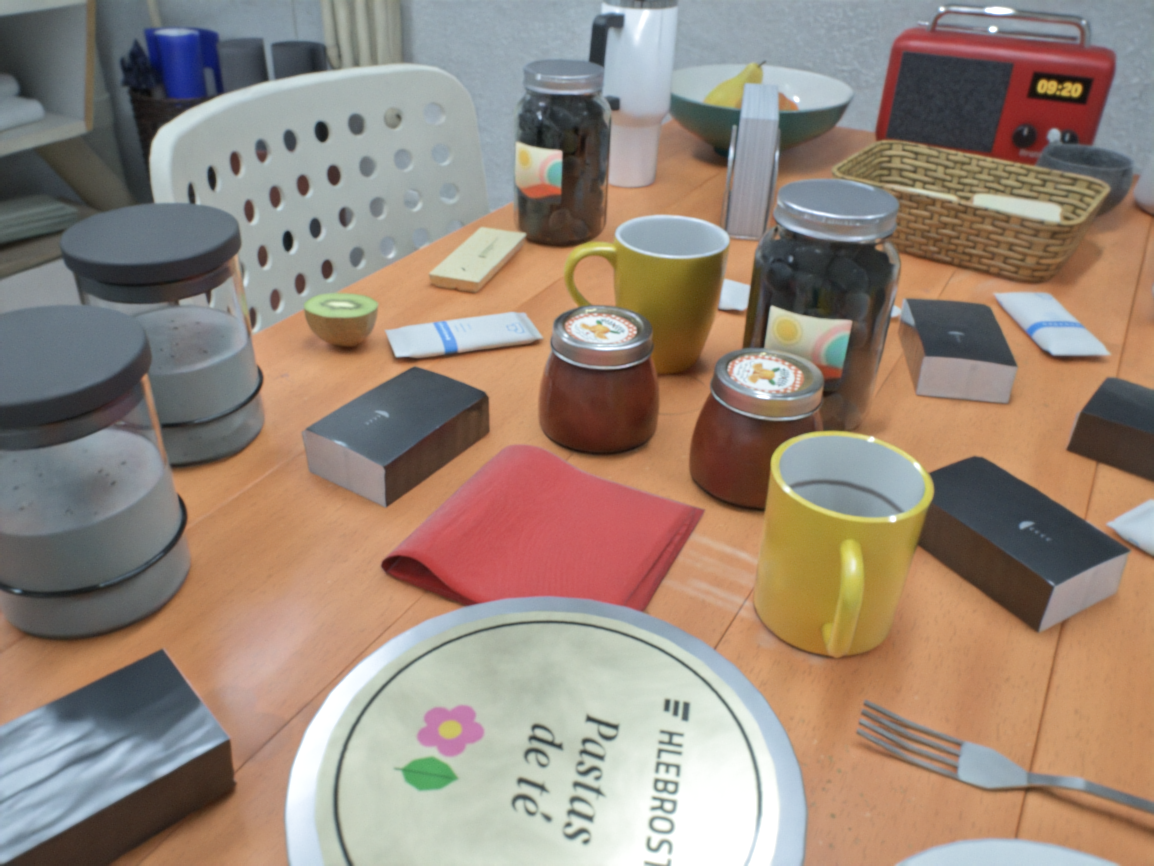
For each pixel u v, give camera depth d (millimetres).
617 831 347
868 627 519
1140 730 495
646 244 801
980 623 558
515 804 355
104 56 2503
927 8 1513
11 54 2033
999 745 485
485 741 379
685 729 386
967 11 1216
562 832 346
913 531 493
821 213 629
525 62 1904
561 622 435
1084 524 582
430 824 348
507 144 2010
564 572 576
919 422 741
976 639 547
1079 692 516
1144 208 1148
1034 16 1188
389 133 1200
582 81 933
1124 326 892
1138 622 562
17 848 385
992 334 791
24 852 384
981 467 628
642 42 1082
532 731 384
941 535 595
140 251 594
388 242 2298
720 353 827
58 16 1908
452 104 1228
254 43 2011
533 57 1891
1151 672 529
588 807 355
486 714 390
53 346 491
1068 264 1013
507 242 986
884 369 811
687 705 397
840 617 470
